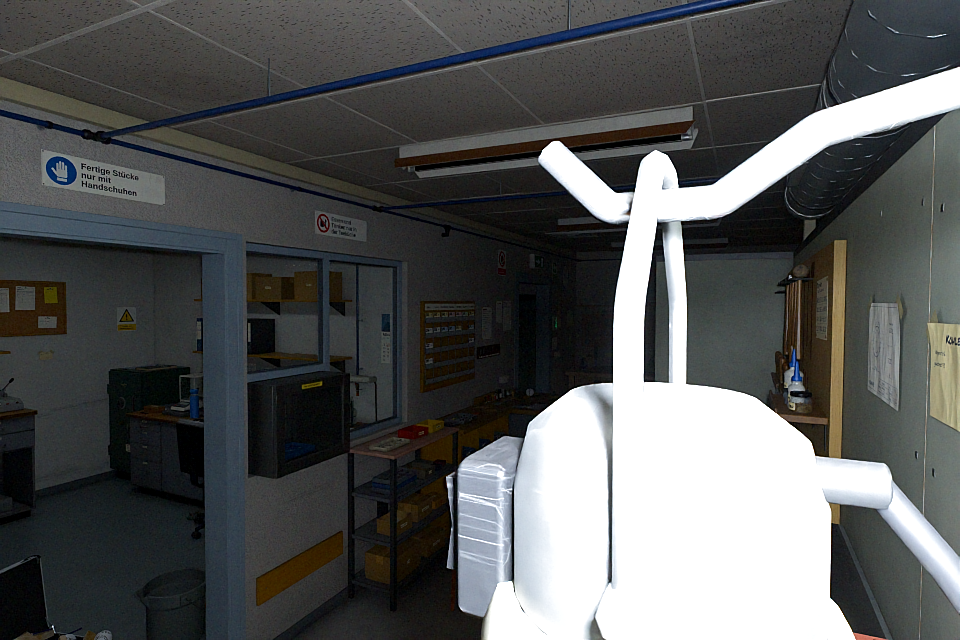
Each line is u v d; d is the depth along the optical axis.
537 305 6.763
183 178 2.333
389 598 3.351
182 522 4.486
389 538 3.273
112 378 5.492
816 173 1.605
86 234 1.984
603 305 7.348
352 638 2.951
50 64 1.650
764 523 0.102
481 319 4.997
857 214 1.070
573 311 7.672
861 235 1.029
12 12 1.353
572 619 0.111
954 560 0.107
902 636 0.722
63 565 3.749
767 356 2.554
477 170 2.500
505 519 0.138
